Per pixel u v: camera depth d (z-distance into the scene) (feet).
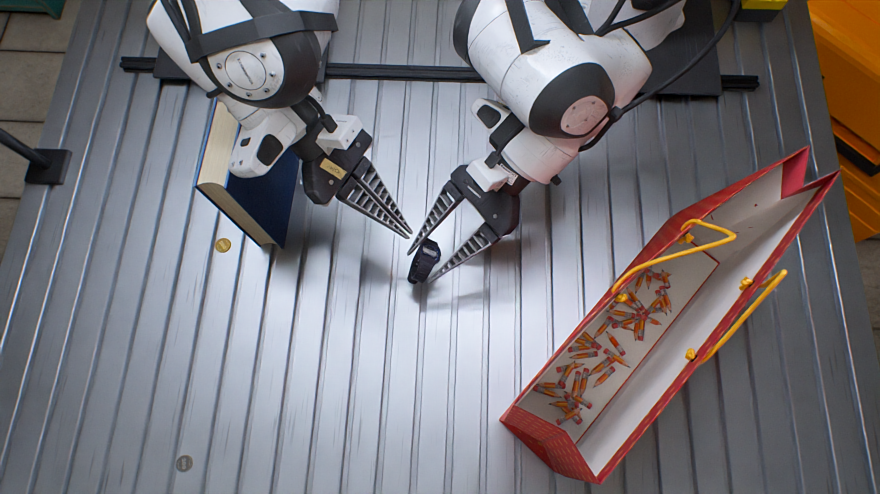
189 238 2.857
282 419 2.608
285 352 2.667
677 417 2.551
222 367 2.663
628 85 1.905
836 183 2.907
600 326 2.679
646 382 2.195
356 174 2.209
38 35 6.546
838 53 4.252
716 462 2.489
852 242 2.804
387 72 3.078
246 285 2.774
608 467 1.615
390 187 2.932
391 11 3.290
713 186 2.911
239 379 2.630
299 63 1.477
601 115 1.855
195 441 2.545
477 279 2.769
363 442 2.534
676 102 3.072
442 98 3.099
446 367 2.635
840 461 2.484
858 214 5.159
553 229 2.847
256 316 2.724
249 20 1.378
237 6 1.374
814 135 2.997
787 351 2.639
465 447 2.522
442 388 2.605
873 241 5.618
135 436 2.555
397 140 3.019
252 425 2.564
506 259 2.799
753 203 2.136
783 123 3.022
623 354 2.609
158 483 2.491
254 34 1.389
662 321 2.682
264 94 1.505
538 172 2.091
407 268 2.791
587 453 2.173
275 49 1.428
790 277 2.752
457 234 2.886
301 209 2.899
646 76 1.929
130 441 2.549
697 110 3.054
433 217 2.453
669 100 3.076
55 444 2.549
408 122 3.054
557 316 2.705
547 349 2.658
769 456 2.494
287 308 2.735
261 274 2.791
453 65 3.166
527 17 1.671
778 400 2.569
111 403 2.603
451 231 2.850
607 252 2.804
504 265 2.790
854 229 5.303
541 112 1.721
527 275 2.772
